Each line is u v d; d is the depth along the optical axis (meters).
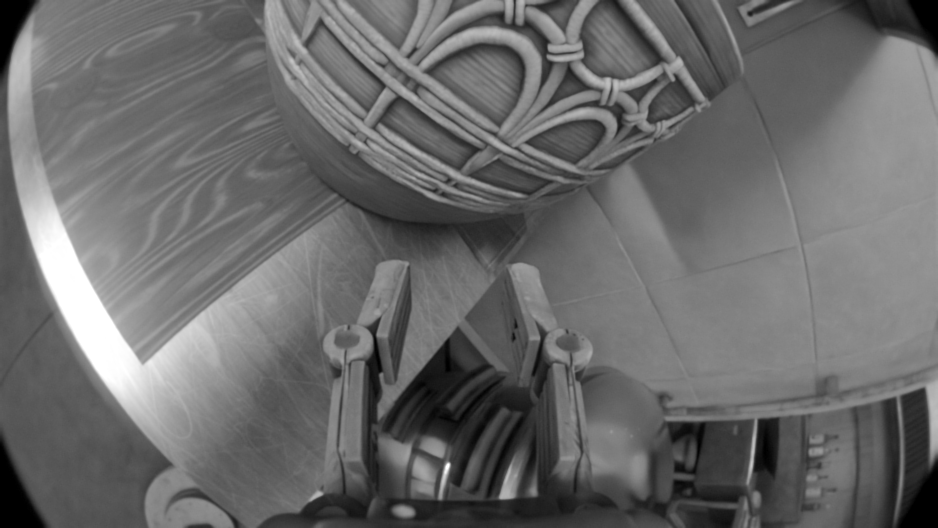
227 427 0.179
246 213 0.227
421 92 0.137
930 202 0.164
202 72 0.217
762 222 0.387
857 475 0.899
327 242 0.266
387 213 0.273
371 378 0.092
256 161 0.240
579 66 0.116
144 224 0.173
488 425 0.379
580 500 0.053
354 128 0.167
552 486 0.064
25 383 0.317
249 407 0.194
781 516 1.179
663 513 0.309
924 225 0.184
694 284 0.519
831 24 0.182
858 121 0.220
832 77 0.219
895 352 0.281
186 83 0.206
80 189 0.138
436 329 0.309
